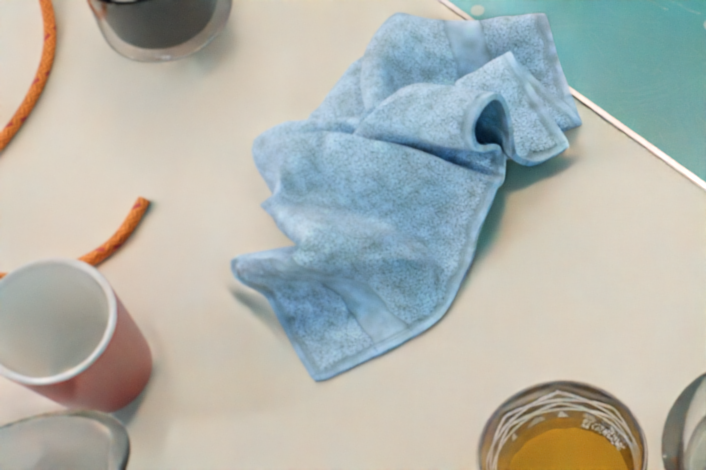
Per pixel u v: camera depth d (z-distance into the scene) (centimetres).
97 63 92.4
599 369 83.3
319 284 83.6
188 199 88.0
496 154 85.9
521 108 89.0
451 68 90.6
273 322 84.4
